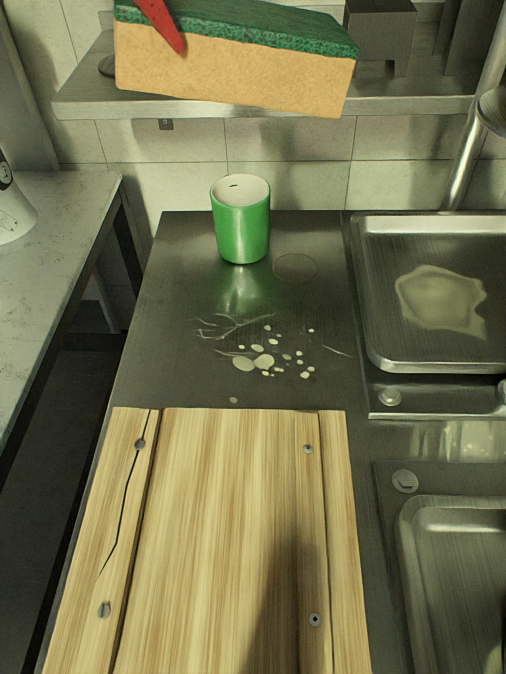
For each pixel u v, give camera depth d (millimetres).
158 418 475
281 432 469
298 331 578
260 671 343
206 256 676
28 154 1063
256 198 655
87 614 370
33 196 985
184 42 279
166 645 355
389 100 679
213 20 274
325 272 646
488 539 401
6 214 864
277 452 455
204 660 348
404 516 390
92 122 1056
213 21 274
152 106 698
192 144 1086
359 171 1122
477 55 691
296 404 510
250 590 378
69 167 1143
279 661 346
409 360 494
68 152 1113
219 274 650
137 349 568
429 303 582
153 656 351
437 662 343
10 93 962
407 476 434
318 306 604
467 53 690
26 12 899
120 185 1040
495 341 540
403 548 373
